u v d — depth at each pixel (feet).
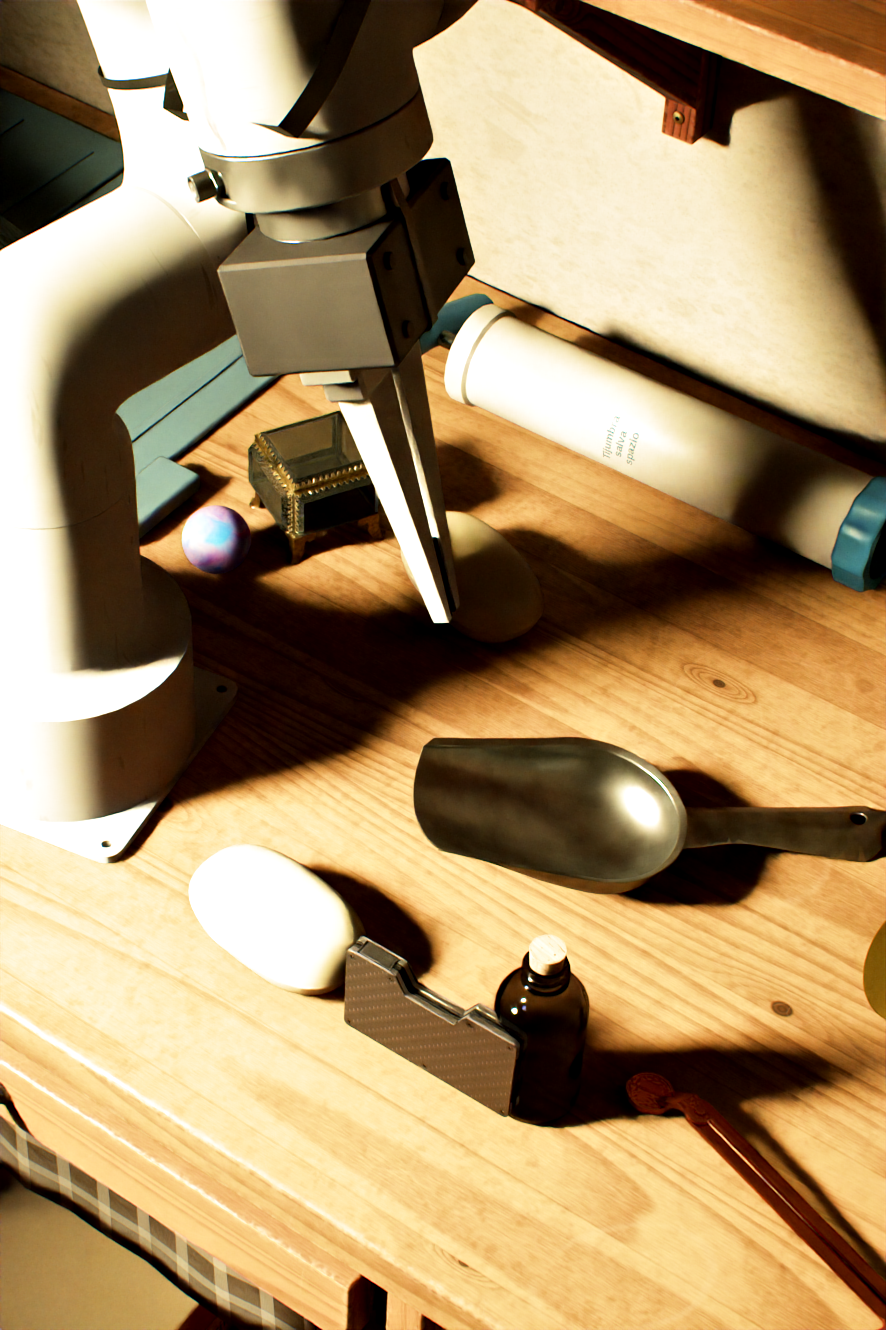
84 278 3.402
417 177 2.866
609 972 3.761
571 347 4.529
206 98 2.677
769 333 4.605
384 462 2.932
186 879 3.858
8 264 3.397
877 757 4.088
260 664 4.186
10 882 3.841
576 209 4.707
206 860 3.779
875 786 4.044
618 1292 3.383
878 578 4.357
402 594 4.316
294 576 4.338
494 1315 3.352
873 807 4.012
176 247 3.479
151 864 3.876
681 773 4.048
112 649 3.787
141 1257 5.398
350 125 2.668
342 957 3.657
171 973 3.731
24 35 5.349
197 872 3.763
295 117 2.631
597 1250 3.427
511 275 4.910
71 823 3.905
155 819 3.940
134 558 3.734
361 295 2.730
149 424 4.576
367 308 2.737
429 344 4.636
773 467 4.320
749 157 4.394
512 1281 3.389
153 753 3.889
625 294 4.760
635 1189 3.497
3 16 5.353
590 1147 3.543
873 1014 3.724
